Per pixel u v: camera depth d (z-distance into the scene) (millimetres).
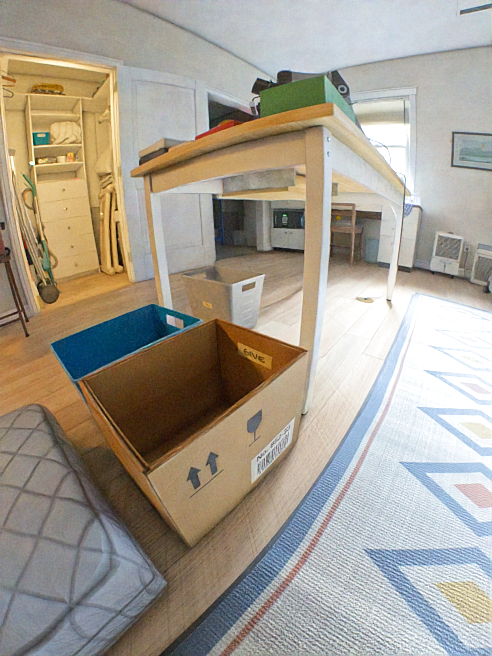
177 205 2153
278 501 459
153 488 256
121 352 761
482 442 491
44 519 227
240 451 385
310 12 1257
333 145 421
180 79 1614
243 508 448
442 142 1888
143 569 236
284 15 1323
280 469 533
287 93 368
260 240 3499
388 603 242
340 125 350
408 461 497
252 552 362
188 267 2472
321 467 528
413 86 1747
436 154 1997
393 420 627
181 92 1685
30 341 1177
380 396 725
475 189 1875
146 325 820
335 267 2504
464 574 244
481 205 1900
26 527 210
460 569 254
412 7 981
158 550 359
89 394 364
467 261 2247
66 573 178
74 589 168
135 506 441
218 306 1115
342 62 1994
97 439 605
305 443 598
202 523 369
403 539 337
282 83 744
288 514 430
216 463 342
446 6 875
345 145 463
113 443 351
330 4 1135
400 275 2254
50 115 1722
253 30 1551
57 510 244
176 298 1694
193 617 254
